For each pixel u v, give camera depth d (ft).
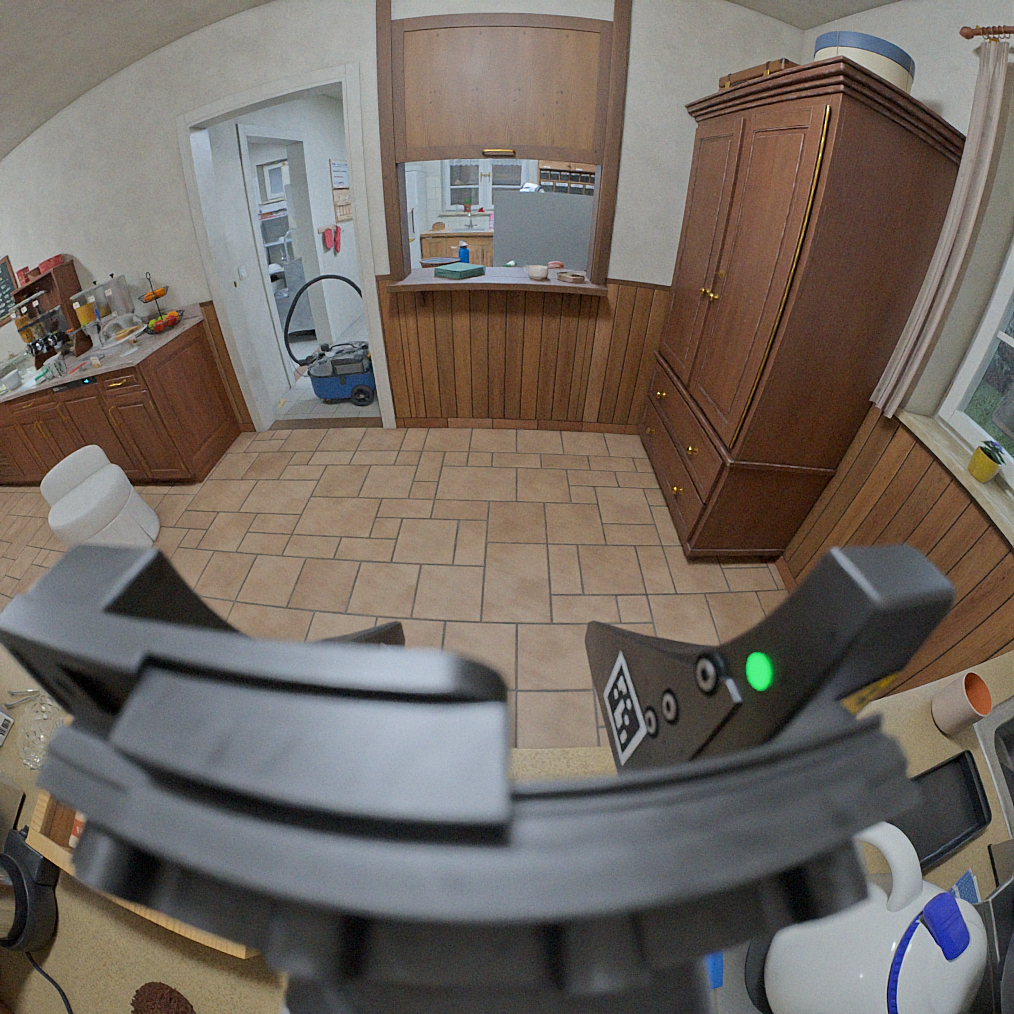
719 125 3.353
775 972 0.506
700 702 0.209
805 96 1.904
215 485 6.889
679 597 5.340
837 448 4.127
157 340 5.310
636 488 7.024
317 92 3.936
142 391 5.153
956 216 1.709
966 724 1.037
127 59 2.253
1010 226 1.440
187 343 6.000
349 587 5.360
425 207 13.522
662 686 0.261
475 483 7.007
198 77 3.081
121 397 5.186
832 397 3.646
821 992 0.350
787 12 2.179
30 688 1.178
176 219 4.806
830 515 4.488
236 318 6.556
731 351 4.167
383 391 7.629
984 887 0.536
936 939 0.255
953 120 1.315
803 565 5.029
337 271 11.638
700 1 2.558
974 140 1.138
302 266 10.556
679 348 5.678
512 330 6.788
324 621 4.945
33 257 4.344
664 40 3.158
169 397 5.742
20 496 6.559
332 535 6.054
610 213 5.155
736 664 0.182
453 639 4.863
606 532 6.228
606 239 5.460
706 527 5.182
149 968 0.525
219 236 5.430
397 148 4.492
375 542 5.975
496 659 4.683
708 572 5.658
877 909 0.433
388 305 6.432
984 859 0.632
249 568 5.495
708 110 3.458
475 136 4.430
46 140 2.718
